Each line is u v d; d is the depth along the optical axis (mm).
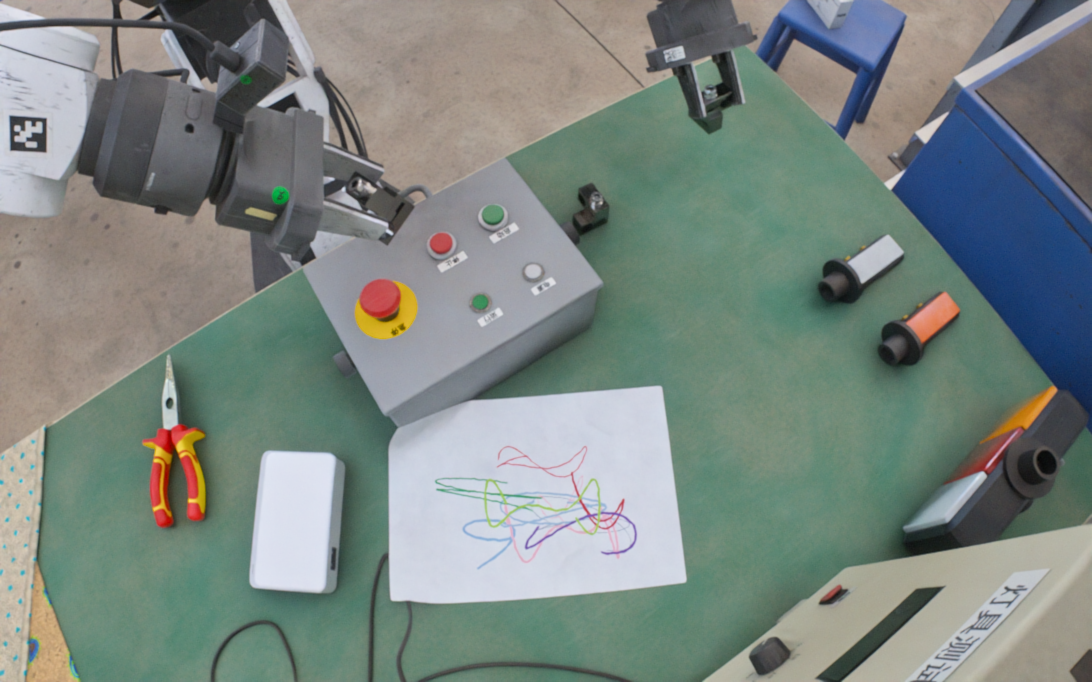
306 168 440
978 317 756
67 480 666
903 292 766
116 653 601
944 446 696
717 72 886
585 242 781
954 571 352
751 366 728
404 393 599
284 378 715
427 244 649
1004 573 297
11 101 313
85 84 332
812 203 809
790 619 517
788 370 727
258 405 704
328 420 699
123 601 621
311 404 705
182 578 633
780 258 778
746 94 872
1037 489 572
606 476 682
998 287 818
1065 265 701
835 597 477
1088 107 702
